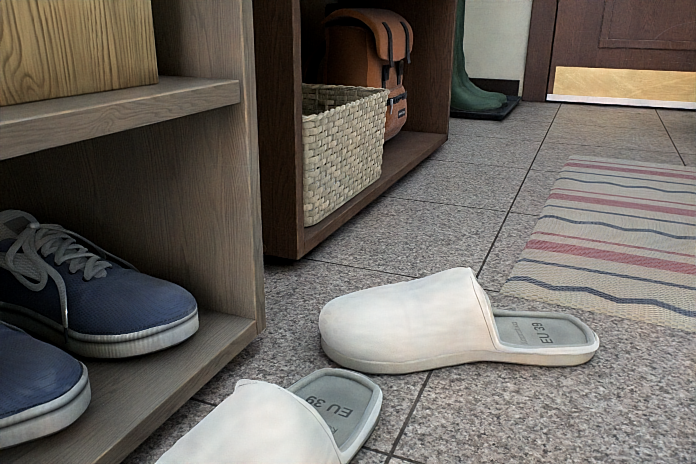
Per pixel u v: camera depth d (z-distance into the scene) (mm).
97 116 344
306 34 1275
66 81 371
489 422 477
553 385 525
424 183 1140
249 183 507
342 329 533
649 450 448
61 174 586
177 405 454
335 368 546
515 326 591
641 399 508
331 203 869
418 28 1350
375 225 913
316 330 611
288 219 716
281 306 659
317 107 1049
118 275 514
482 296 534
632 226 907
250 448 348
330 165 808
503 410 491
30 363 389
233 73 478
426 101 1397
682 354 576
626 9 2004
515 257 800
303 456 356
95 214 587
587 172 1214
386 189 1098
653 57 2020
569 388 521
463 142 1504
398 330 527
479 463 433
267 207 721
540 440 457
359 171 922
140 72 427
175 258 566
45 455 382
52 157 583
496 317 607
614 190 1092
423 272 750
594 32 2062
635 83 2064
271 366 548
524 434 464
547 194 1080
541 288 699
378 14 1150
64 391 386
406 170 1125
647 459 439
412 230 894
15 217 529
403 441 455
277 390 376
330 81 1134
